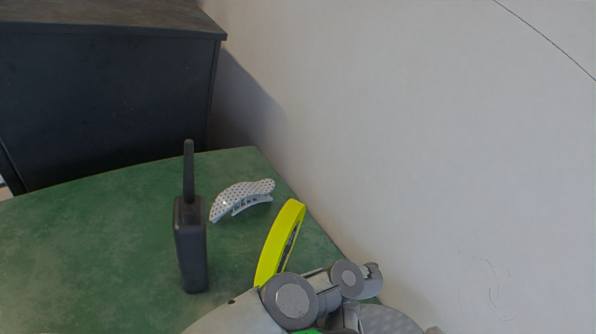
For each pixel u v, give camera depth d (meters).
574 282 0.353
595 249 0.318
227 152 0.413
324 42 0.354
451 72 0.297
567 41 0.214
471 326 0.485
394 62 0.324
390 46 0.313
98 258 0.232
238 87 0.515
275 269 0.288
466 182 0.369
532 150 0.302
